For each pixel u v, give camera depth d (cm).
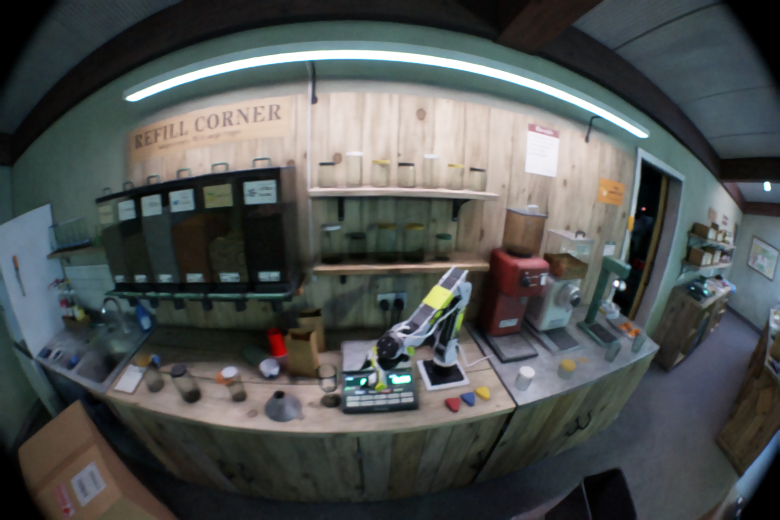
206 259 85.2
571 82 102.0
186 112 85.4
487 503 110.5
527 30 76.7
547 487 111.8
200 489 98.1
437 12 79.2
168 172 92.1
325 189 91.8
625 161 121.1
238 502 99.3
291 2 69.3
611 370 96.9
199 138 89.8
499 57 95.5
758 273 160.3
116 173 85.6
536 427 101.0
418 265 107.8
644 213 512.1
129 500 35.5
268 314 126.0
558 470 121.8
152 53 62.1
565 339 120.7
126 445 90.7
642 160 129.8
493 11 79.6
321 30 82.7
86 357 75.1
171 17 56.0
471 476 112.0
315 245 116.9
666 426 117.3
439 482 108.6
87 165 76.9
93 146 74.3
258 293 92.1
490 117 105.1
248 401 85.1
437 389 97.7
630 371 104.8
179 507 79.0
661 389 158.9
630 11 47.5
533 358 113.2
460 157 110.7
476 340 129.2
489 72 76.0
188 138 88.5
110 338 96.7
